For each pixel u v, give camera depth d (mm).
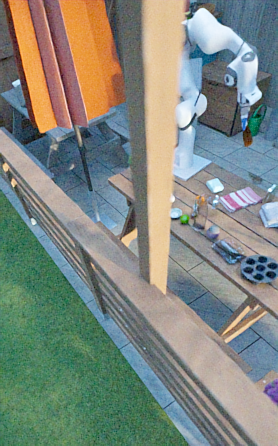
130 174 1955
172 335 939
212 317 2092
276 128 3080
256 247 1435
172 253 2498
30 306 2405
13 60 3219
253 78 1246
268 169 2942
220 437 1260
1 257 2803
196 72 2703
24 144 3933
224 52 3370
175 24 450
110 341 2107
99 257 1187
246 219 1554
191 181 1811
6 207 3266
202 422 1406
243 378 829
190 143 1737
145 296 1042
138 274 1105
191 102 1553
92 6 1451
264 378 1318
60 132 2462
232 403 796
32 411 1903
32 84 1595
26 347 2187
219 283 2248
